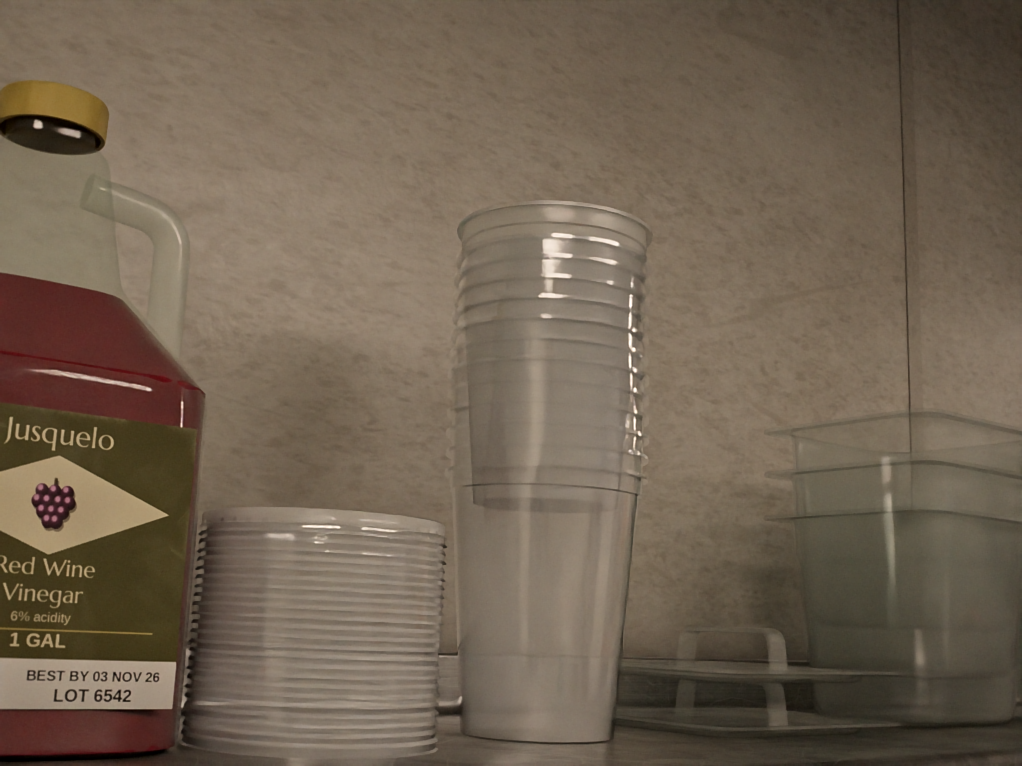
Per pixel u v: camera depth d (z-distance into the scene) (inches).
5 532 18.11
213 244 30.68
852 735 29.75
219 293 30.60
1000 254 53.39
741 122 43.85
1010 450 51.70
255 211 31.53
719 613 39.75
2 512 18.12
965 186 52.41
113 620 18.90
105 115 22.56
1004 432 51.61
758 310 42.99
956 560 48.21
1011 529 50.93
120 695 18.80
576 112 38.95
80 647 18.54
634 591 37.64
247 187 31.48
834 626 43.16
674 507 39.17
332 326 32.45
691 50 42.75
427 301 34.43
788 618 41.74
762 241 43.64
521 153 37.30
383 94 34.48
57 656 18.31
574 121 38.84
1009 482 51.32
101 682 18.65
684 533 39.29
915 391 47.95
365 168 33.77
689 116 42.20
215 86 31.31
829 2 48.20
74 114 21.70
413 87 35.16
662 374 39.67
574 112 38.90
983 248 52.60
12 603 18.02
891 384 47.16
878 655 44.44
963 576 48.36
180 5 31.02
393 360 33.47
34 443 18.54
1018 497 51.59
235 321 30.76
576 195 38.45
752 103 44.38
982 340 51.54
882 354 47.08
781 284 43.95
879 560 45.22
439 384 34.28
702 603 39.35
